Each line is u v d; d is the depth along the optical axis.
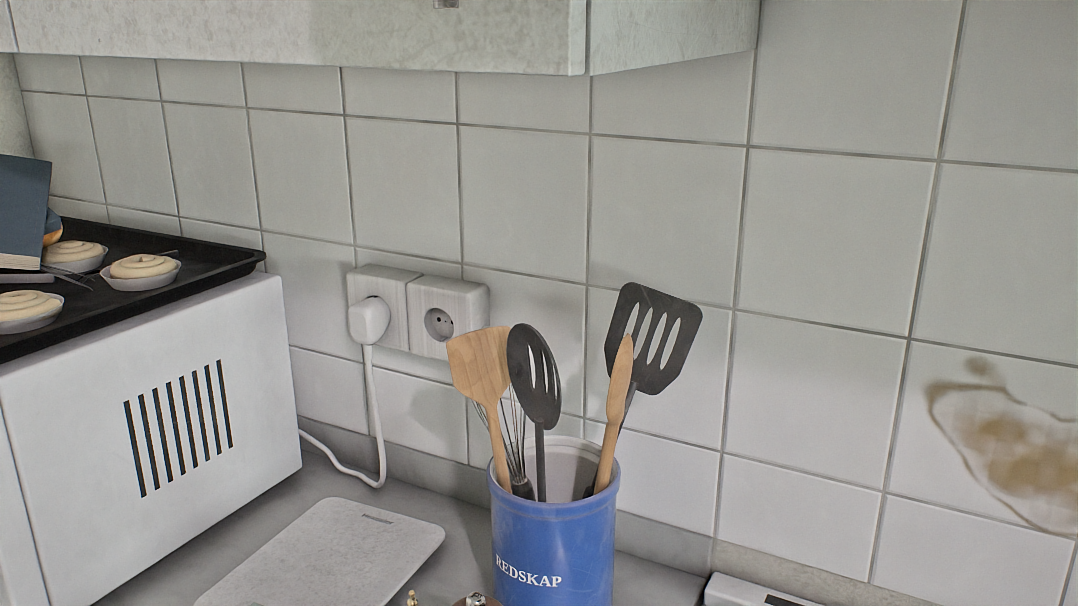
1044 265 0.628
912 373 0.699
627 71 0.738
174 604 0.821
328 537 0.895
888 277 0.685
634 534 0.884
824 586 0.808
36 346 0.732
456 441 0.975
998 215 0.632
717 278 0.757
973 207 0.639
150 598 0.829
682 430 0.823
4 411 0.697
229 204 1.038
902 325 0.691
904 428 0.716
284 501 0.992
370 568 0.846
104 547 0.802
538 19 0.396
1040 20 0.583
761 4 0.668
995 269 0.645
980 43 0.604
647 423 0.840
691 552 0.856
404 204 0.905
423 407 0.984
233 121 0.991
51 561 0.755
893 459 0.729
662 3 0.482
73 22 0.557
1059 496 0.672
